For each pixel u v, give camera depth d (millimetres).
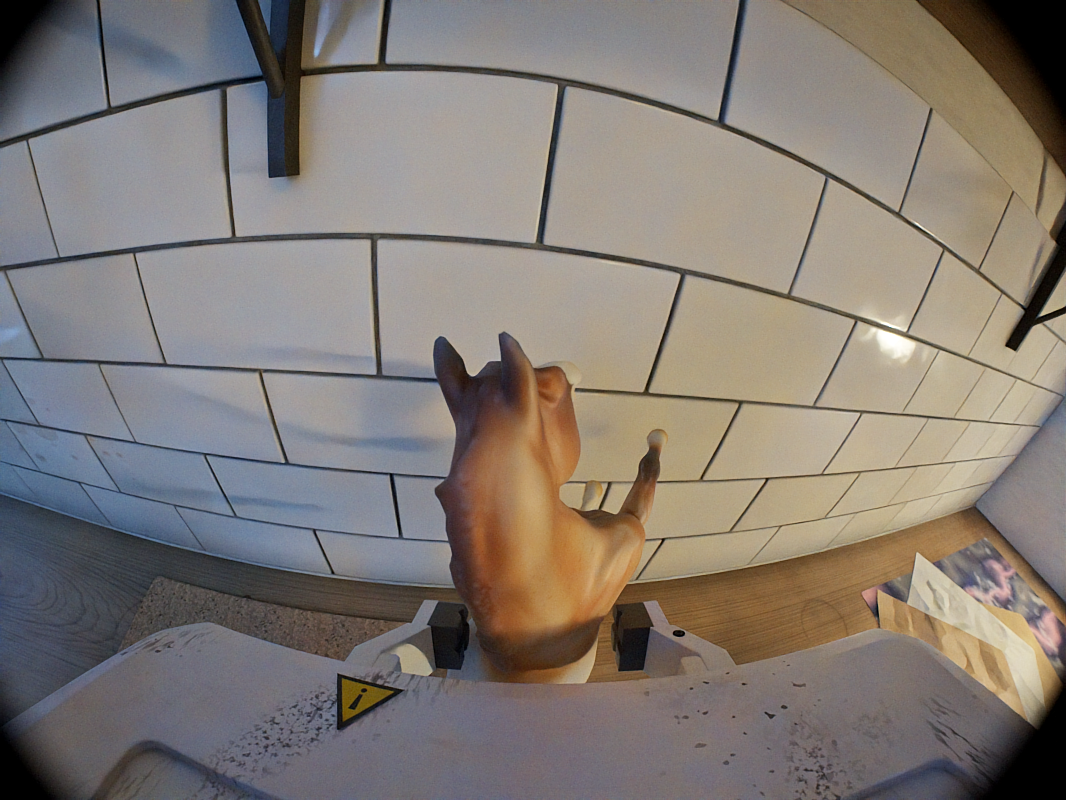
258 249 148
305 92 112
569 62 116
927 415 260
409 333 182
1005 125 109
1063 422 304
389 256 159
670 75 119
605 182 146
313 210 142
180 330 164
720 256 167
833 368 215
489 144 135
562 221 156
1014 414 294
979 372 234
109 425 196
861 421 249
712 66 115
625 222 157
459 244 159
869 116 118
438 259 162
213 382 186
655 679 65
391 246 156
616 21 105
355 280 163
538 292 175
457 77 117
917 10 85
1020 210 135
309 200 140
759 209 153
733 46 111
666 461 248
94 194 112
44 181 99
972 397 255
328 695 57
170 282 148
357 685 61
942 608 286
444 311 177
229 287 156
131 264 138
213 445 213
